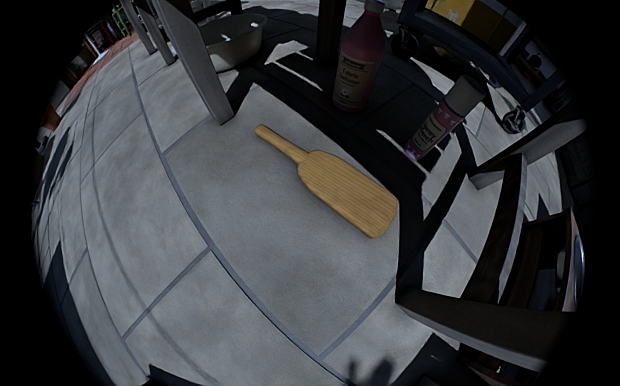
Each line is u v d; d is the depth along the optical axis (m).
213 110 0.328
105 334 0.185
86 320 0.178
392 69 0.509
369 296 0.281
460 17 0.681
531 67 1.071
